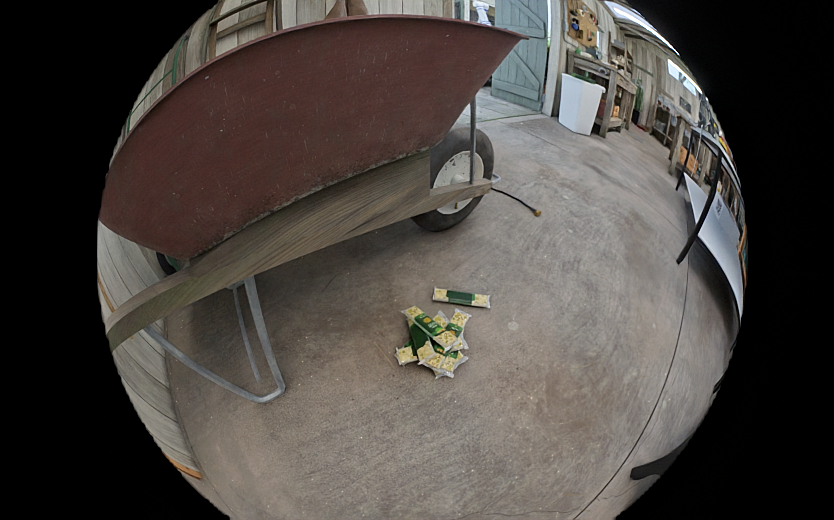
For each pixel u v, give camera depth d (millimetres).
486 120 1915
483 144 742
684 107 1982
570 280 763
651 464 189
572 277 771
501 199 1073
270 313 684
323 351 612
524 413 492
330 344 627
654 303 663
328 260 835
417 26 187
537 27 1606
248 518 170
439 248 867
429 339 557
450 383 560
